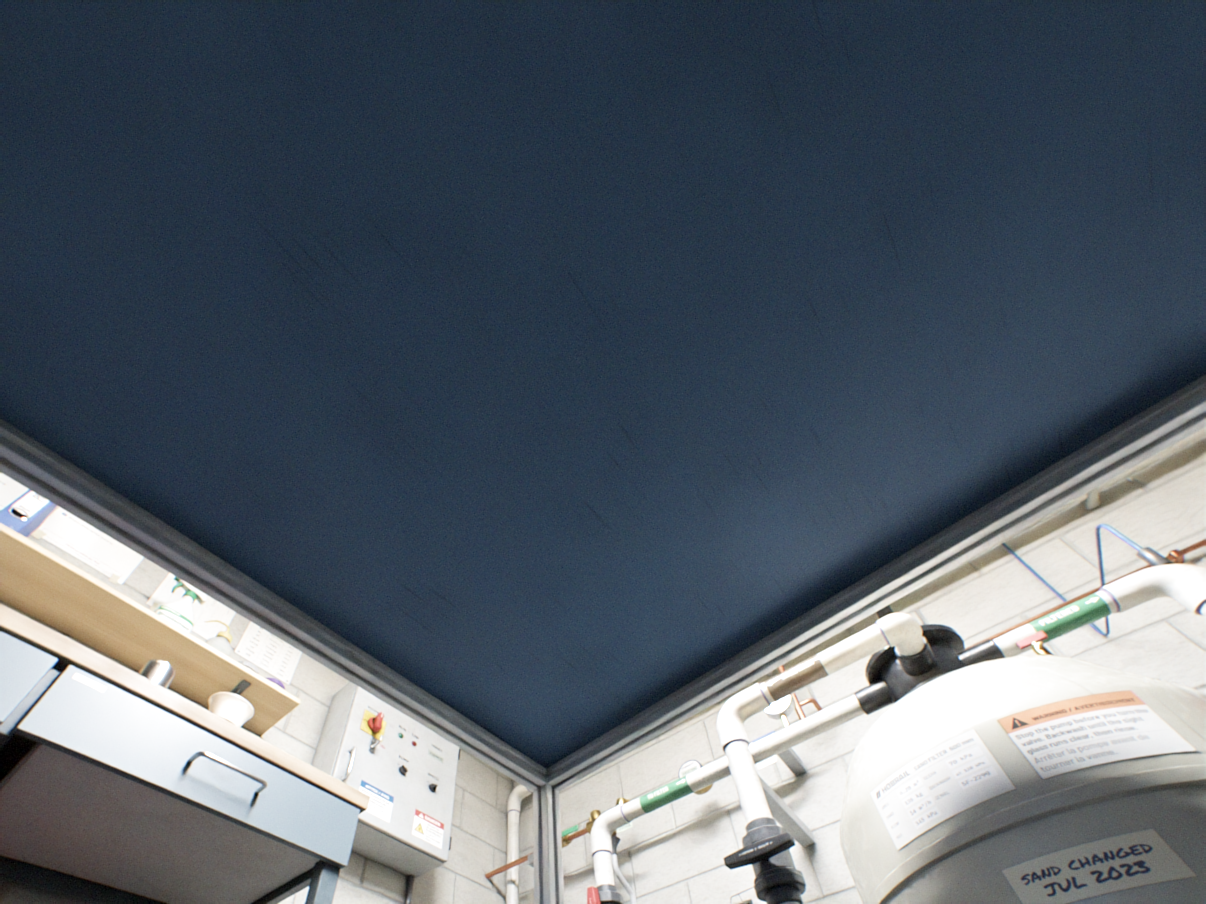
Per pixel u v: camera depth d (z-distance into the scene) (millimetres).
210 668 1592
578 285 614
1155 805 703
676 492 790
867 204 579
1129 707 791
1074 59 525
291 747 1878
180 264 591
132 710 983
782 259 606
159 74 505
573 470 762
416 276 603
